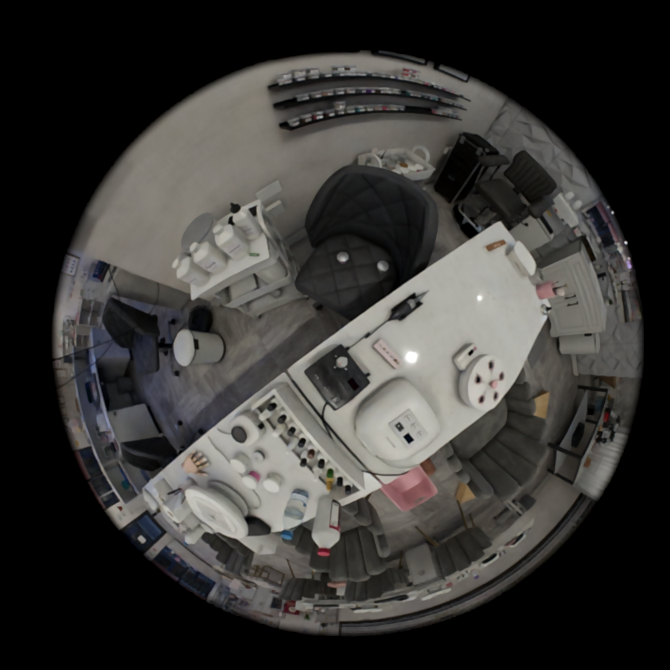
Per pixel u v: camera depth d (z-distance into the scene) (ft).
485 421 2.562
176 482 1.613
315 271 2.768
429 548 3.397
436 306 1.714
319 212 2.147
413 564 2.877
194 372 4.171
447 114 1.116
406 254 2.374
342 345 1.574
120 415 2.344
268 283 2.842
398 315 1.603
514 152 1.567
